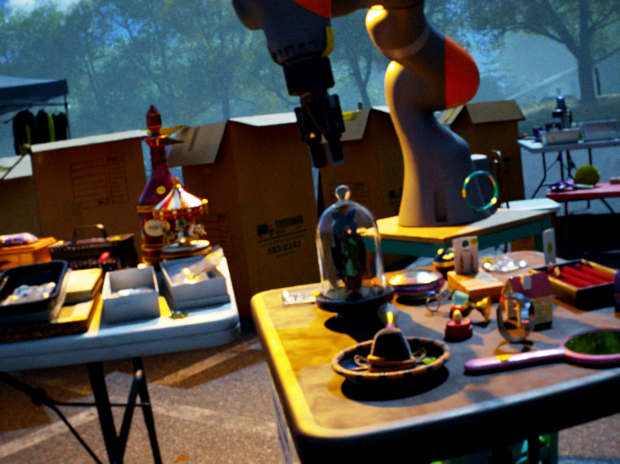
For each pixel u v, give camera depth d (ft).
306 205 14.682
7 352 3.888
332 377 2.844
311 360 3.100
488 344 2.980
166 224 5.623
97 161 12.235
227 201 13.711
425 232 5.480
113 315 4.194
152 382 10.655
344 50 119.916
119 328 4.065
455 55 5.454
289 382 2.846
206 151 13.420
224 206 13.813
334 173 17.957
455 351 2.956
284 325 3.746
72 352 3.949
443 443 2.283
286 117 13.749
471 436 2.298
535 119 100.069
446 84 5.527
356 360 2.934
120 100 153.879
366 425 2.318
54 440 8.527
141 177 12.563
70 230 12.131
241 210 13.523
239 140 13.480
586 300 3.270
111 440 4.215
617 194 14.853
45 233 11.952
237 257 13.774
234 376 10.581
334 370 2.725
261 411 9.035
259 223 13.829
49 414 9.515
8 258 5.706
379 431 2.264
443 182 5.685
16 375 11.547
